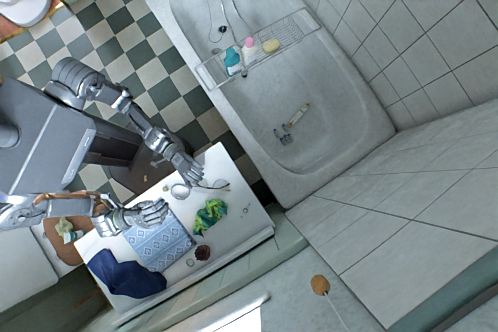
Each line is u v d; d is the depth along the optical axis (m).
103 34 1.722
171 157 0.800
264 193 1.680
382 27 0.828
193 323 0.521
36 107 0.521
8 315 1.087
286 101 1.547
